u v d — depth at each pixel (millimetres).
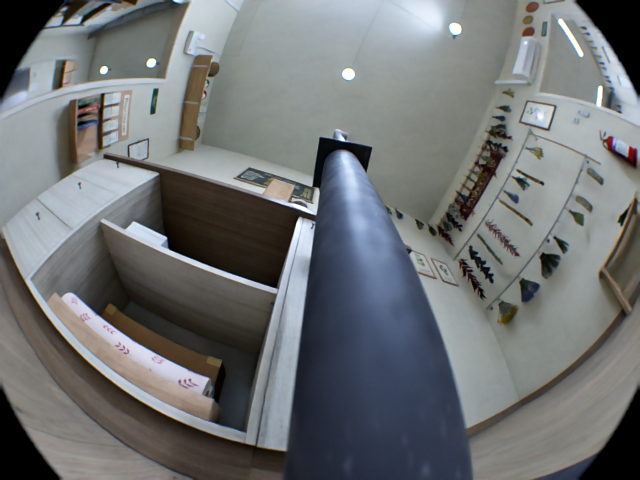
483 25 1148
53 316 138
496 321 1498
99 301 449
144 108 1237
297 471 56
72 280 303
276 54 1977
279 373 330
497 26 1035
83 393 114
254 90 2290
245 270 1019
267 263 981
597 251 500
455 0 1006
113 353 228
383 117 2456
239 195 781
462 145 2513
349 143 580
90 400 117
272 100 2387
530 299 1089
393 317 110
